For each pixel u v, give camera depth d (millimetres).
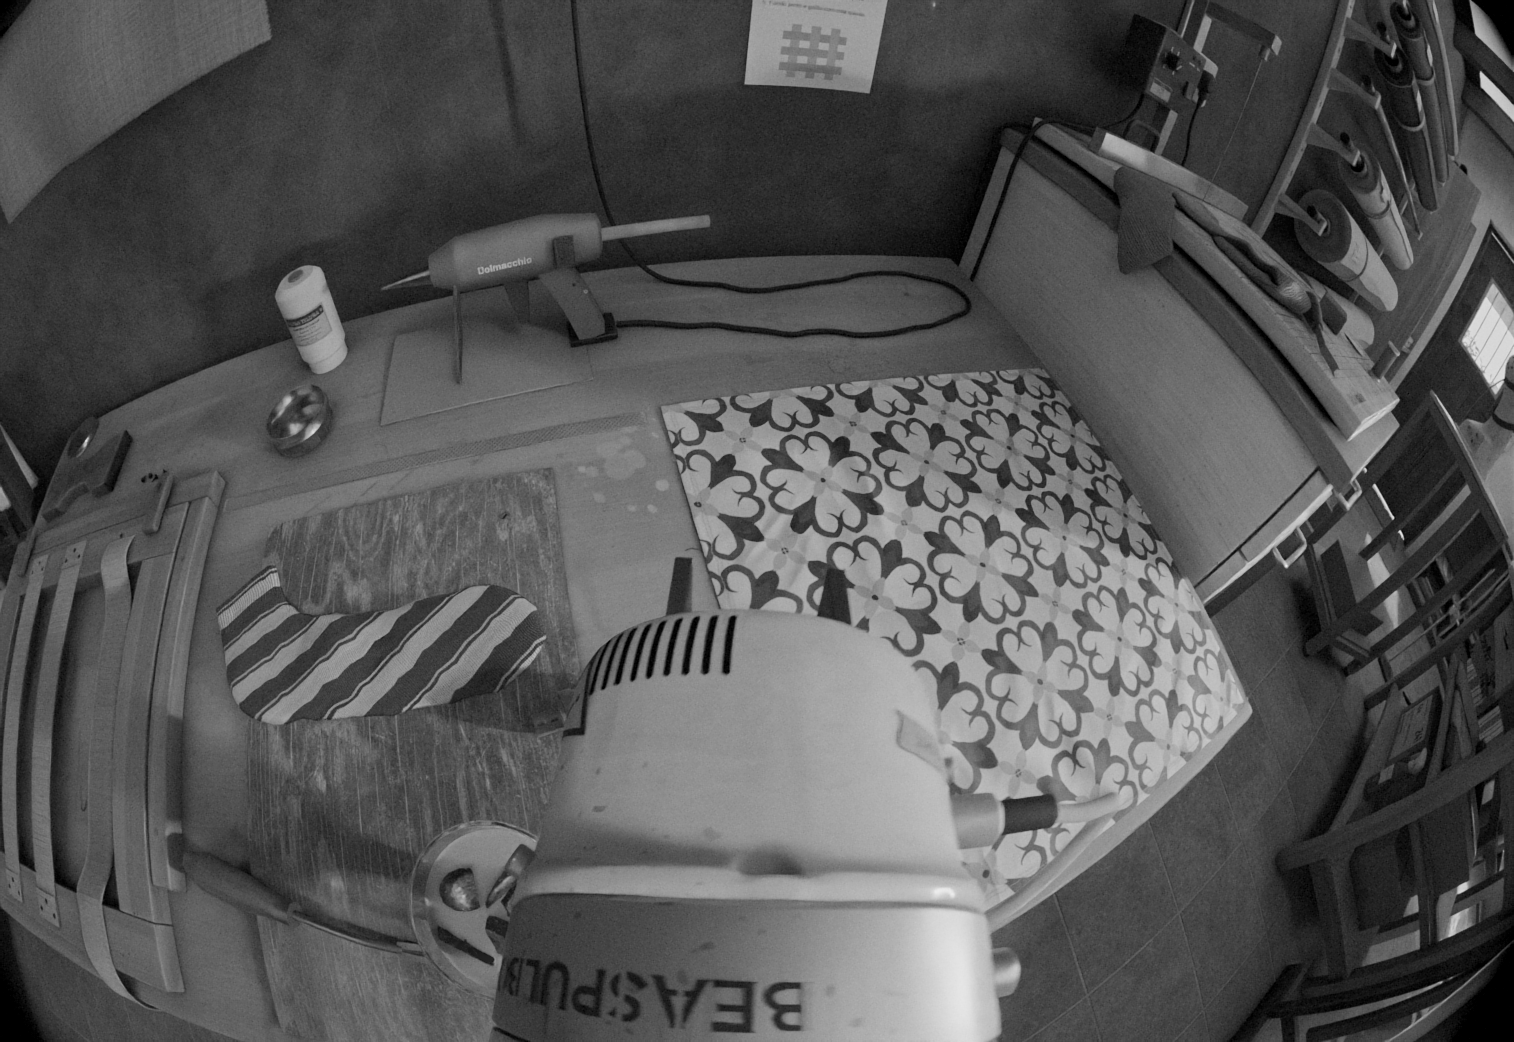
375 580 330
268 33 181
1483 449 432
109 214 243
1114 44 466
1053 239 546
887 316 578
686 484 411
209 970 137
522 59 386
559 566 358
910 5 424
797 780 73
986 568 398
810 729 80
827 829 67
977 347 570
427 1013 180
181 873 167
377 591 326
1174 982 600
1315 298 329
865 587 378
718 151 532
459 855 161
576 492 397
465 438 415
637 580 362
